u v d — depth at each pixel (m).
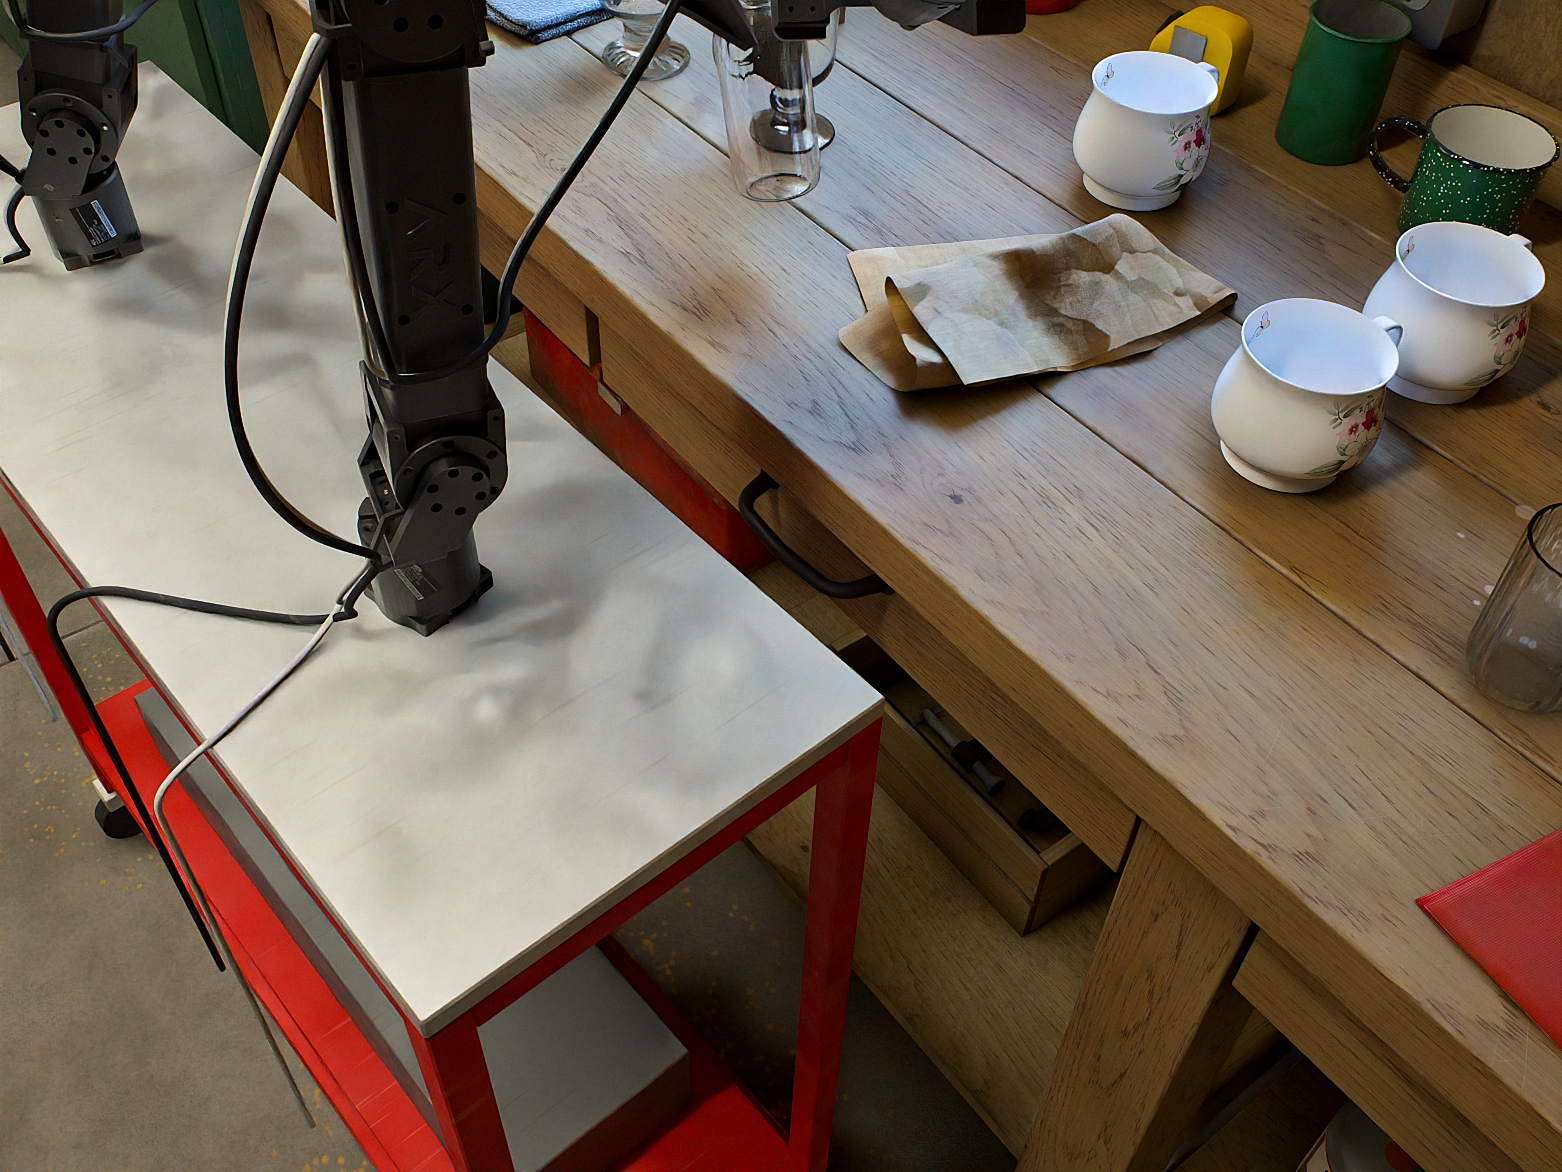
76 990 1.619
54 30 0.938
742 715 0.803
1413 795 0.751
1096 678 0.797
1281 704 0.789
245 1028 1.595
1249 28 1.166
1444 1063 0.677
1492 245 0.954
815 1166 1.267
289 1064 1.569
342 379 0.984
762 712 0.805
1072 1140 1.147
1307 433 0.855
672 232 1.070
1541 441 0.942
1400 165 1.164
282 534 0.885
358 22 0.575
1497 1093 0.657
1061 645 0.812
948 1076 1.320
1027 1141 1.217
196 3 1.766
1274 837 0.731
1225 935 0.860
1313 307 0.896
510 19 1.256
